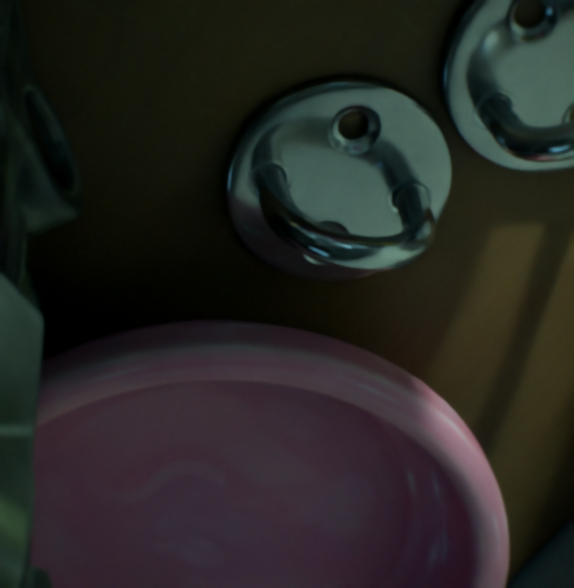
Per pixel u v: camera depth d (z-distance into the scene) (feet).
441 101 0.749
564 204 0.796
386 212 0.774
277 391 0.817
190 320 0.815
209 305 0.810
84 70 0.715
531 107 0.745
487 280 0.822
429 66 0.736
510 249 0.811
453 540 0.856
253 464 0.849
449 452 0.765
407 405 0.743
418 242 0.707
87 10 0.696
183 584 0.902
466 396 0.873
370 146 0.749
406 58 0.731
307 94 0.726
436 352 0.849
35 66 0.711
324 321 0.826
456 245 0.805
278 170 0.744
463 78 0.730
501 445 0.900
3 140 0.567
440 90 0.745
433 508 0.865
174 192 0.763
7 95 0.598
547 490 0.929
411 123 0.743
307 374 0.722
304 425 0.834
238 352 0.712
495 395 0.875
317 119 0.735
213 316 0.815
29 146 0.605
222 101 0.734
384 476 0.865
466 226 0.798
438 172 0.762
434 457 0.772
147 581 0.897
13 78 0.614
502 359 0.858
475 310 0.834
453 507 0.836
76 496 0.848
